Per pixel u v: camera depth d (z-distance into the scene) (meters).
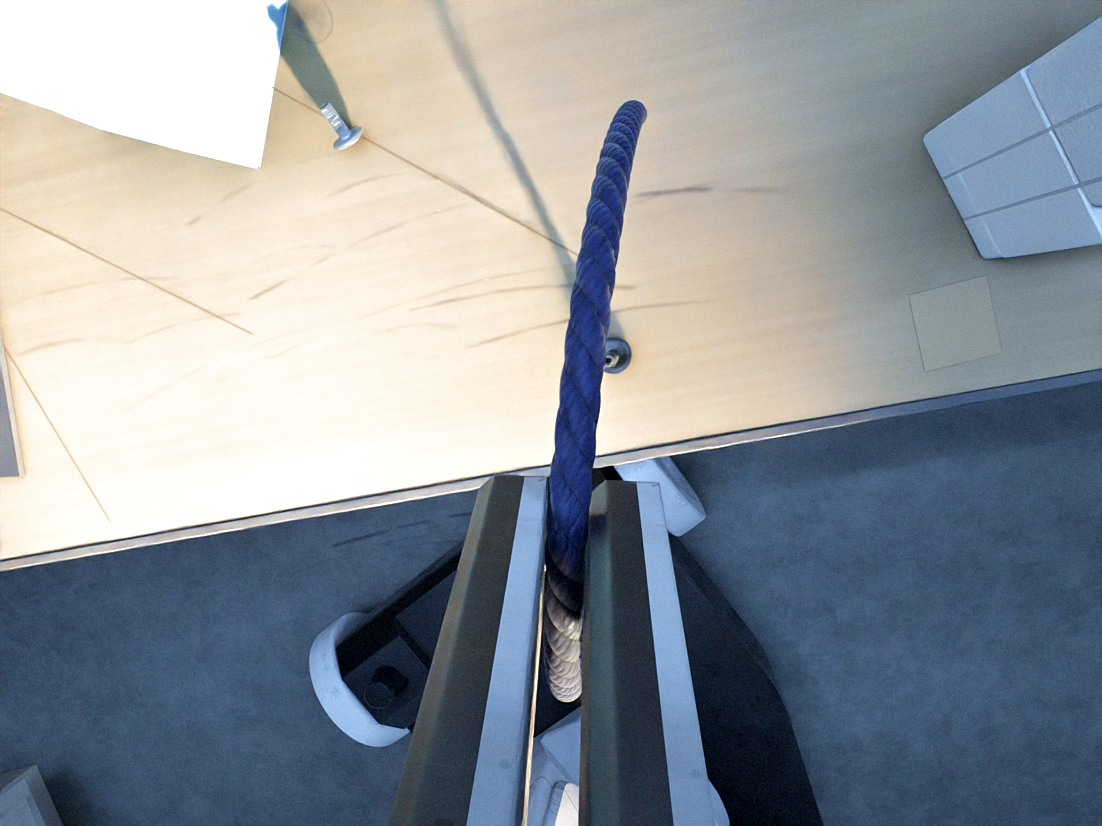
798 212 0.317
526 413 0.343
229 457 0.362
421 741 0.058
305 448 0.357
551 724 0.994
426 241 0.336
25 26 0.218
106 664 1.248
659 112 0.317
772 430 0.331
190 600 1.214
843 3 0.303
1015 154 0.245
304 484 0.359
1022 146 0.239
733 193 0.319
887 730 1.121
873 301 0.319
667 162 0.320
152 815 1.283
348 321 0.345
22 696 1.275
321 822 1.249
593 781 0.056
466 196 0.331
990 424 1.040
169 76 0.275
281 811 1.255
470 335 0.340
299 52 0.329
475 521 0.087
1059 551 1.055
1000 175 0.261
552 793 0.592
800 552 1.095
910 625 1.094
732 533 1.102
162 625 1.226
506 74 0.321
